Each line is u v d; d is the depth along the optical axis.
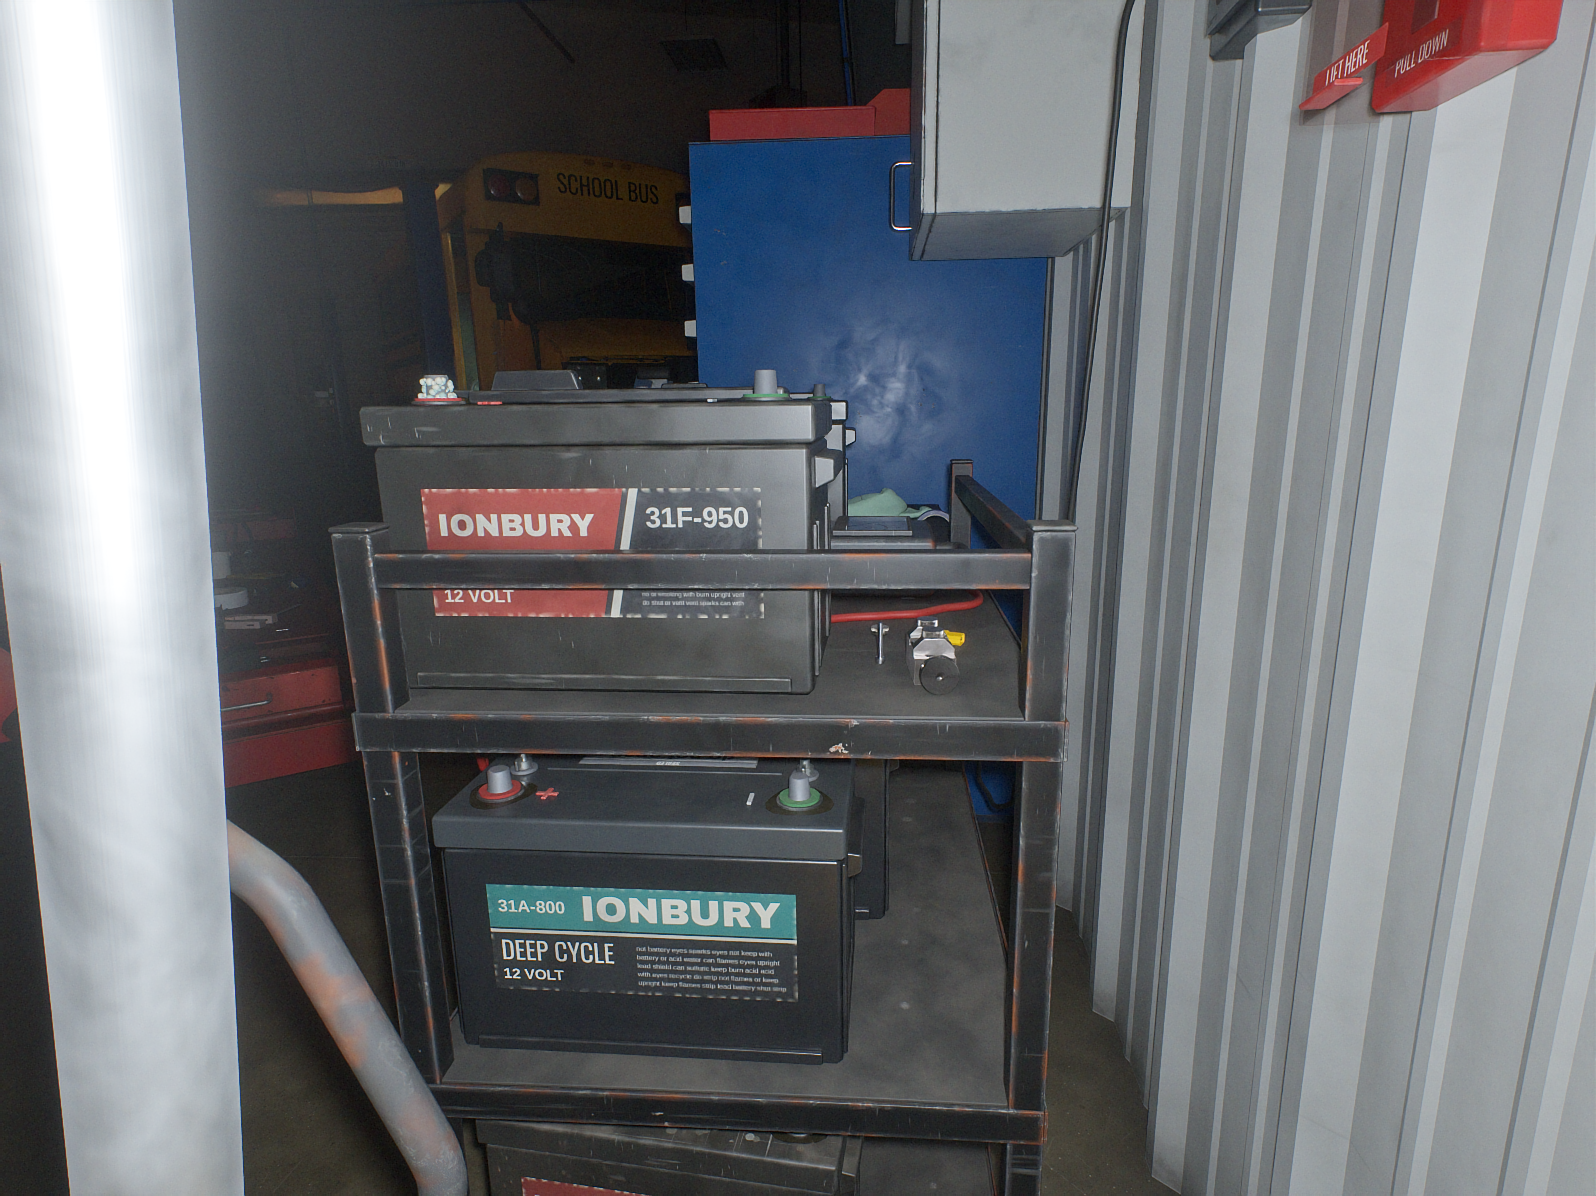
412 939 0.667
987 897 0.942
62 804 0.123
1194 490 1.030
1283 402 0.817
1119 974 1.356
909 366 1.804
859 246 1.757
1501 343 0.536
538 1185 0.785
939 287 1.764
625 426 0.604
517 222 6.958
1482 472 0.551
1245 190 0.845
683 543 0.623
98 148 0.106
